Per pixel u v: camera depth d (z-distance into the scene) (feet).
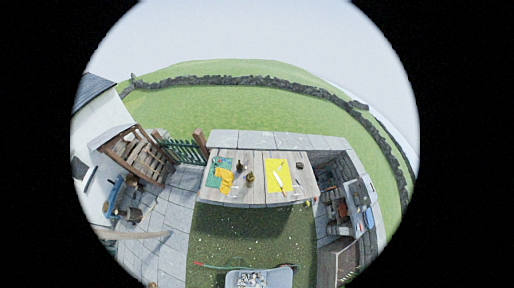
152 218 3.269
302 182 3.299
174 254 2.083
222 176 3.441
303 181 3.326
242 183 3.374
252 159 4.137
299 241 3.032
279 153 4.369
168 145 4.435
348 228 1.716
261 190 3.180
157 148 4.736
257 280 1.266
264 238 3.463
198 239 3.184
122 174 3.920
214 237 3.402
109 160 2.733
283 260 2.341
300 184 3.248
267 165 3.922
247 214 4.510
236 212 4.582
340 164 4.711
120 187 3.372
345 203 3.209
